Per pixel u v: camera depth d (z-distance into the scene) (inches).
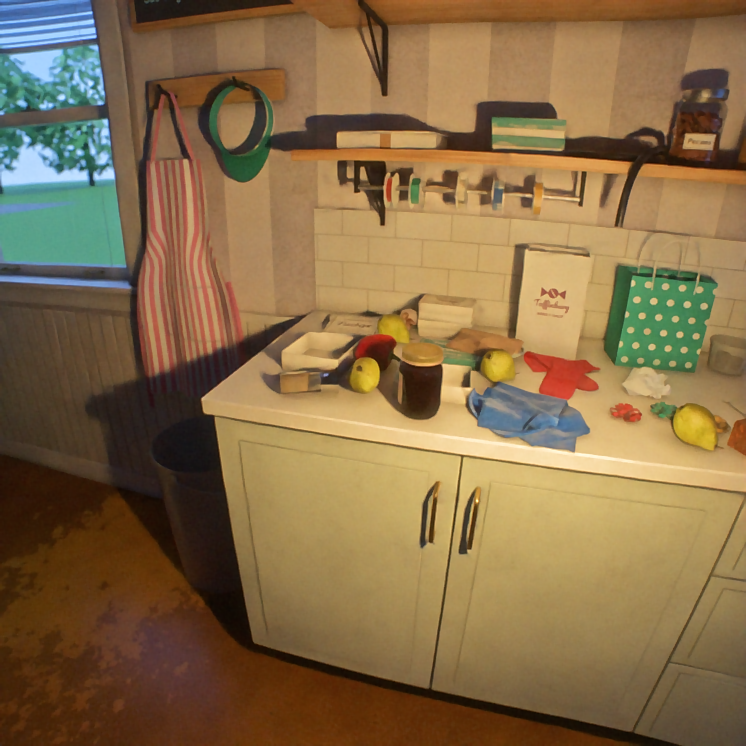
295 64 48.32
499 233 49.72
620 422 34.75
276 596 46.08
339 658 47.85
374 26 44.89
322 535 40.91
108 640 54.96
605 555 34.30
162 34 50.40
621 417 35.35
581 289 43.15
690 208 43.74
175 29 49.83
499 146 39.43
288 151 52.37
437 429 33.92
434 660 45.29
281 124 51.33
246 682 51.20
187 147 55.17
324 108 49.48
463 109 46.03
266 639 49.93
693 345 42.24
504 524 35.56
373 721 47.48
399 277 54.53
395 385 37.64
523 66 42.96
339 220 53.74
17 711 46.75
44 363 76.31
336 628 45.67
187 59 50.88
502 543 36.30
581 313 43.97
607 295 49.06
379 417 35.39
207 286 59.57
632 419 34.30
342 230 54.11
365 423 34.63
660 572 33.62
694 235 44.57
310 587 44.13
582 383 40.46
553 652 39.62
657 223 45.17
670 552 32.74
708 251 44.49
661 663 37.20
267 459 39.15
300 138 51.44
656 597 34.58
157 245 58.60
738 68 38.36
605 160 35.46
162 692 49.46
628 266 44.65
